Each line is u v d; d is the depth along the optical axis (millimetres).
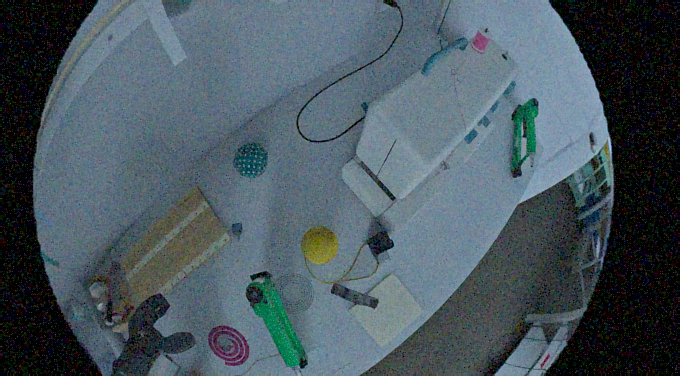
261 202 582
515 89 772
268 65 523
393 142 326
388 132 321
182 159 557
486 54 363
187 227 543
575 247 1220
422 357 1103
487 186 593
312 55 593
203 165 607
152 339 302
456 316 1166
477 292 1200
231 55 428
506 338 1083
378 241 496
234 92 519
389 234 562
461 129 313
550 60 493
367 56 706
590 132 444
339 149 618
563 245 1239
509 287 1192
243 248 552
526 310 1128
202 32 336
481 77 343
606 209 1282
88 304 409
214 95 482
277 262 544
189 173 601
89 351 320
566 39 300
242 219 570
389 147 342
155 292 494
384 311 510
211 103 494
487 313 1156
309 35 523
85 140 279
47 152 177
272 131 632
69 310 367
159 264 515
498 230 559
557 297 1113
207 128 545
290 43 508
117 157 382
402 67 697
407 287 527
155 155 474
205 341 483
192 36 328
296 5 419
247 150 566
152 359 291
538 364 559
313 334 499
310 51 575
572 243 1234
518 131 598
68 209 308
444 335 1136
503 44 671
